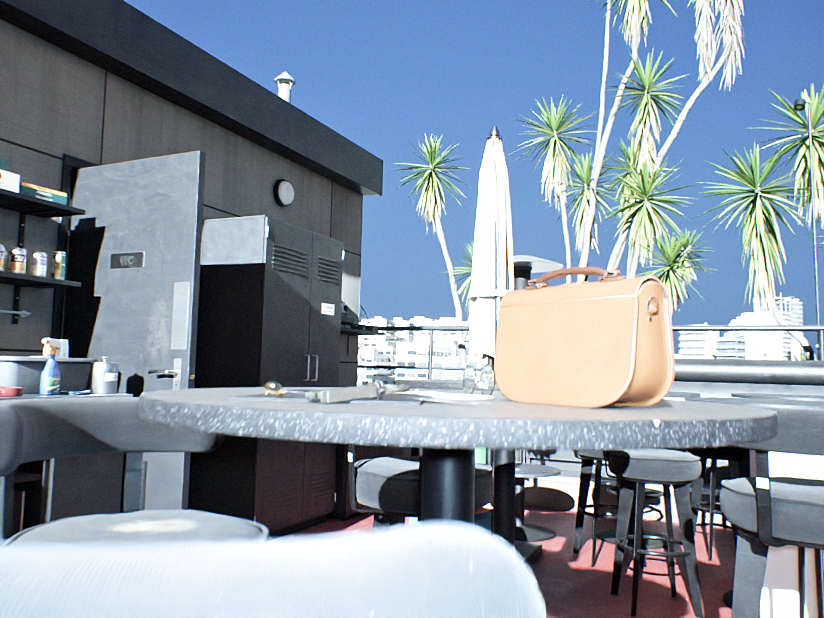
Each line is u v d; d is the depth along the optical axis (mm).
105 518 1221
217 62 4249
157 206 3253
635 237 7081
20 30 3293
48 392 2767
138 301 3255
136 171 3335
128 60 3626
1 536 1131
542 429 603
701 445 658
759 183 6831
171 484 3069
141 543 1070
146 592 228
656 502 5168
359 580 248
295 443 4409
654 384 815
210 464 4185
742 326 6351
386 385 860
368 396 805
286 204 5147
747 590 1840
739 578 1849
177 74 3943
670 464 3114
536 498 5536
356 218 6181
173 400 761
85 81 3615
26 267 3194
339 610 237
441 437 600
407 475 1871
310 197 5513
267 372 4154
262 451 4102
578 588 3478
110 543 1060
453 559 271
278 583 239
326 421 621
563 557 4051
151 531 1154
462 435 599
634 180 7094
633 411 774
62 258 3215
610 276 841
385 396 923
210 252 4326
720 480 5355
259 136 4735
